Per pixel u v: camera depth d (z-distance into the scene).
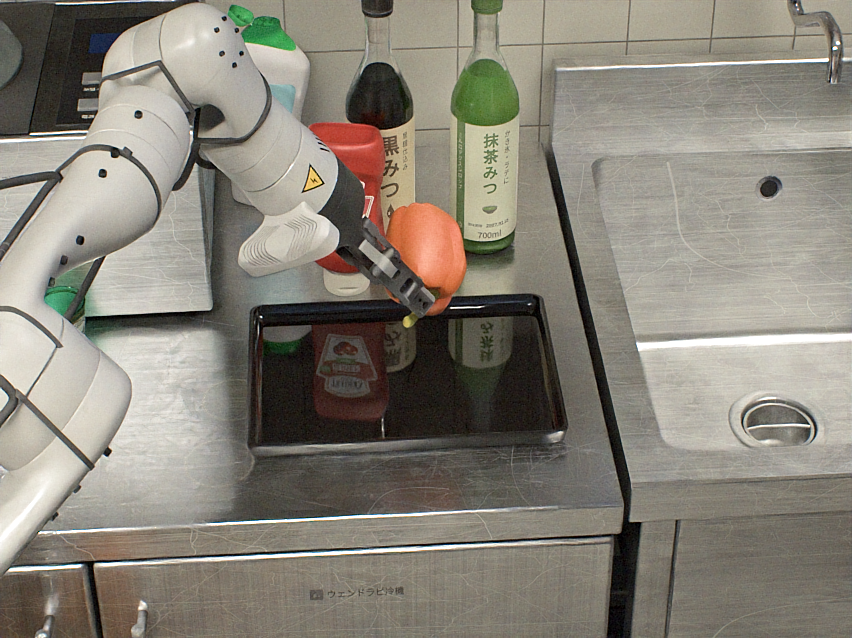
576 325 1.680
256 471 1.508
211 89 1.233
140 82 1.241
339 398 1.580
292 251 1.333
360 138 1.637
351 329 1.665
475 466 1.514
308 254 1.331
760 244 2.018
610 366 1.628
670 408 1.987
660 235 2.001
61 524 1.454
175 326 1.678
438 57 1.932
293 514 1.464
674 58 1.928
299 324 1.672
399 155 1.705
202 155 1.645
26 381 1.001
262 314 1.676
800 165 1.962
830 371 2.043
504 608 1.534
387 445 1.518
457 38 1.921
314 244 1.322
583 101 1.934
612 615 2.244
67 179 1.131
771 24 1.940
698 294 2.052
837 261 2.040
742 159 1.951
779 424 1.970
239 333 1.669
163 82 1.234
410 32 1.912
